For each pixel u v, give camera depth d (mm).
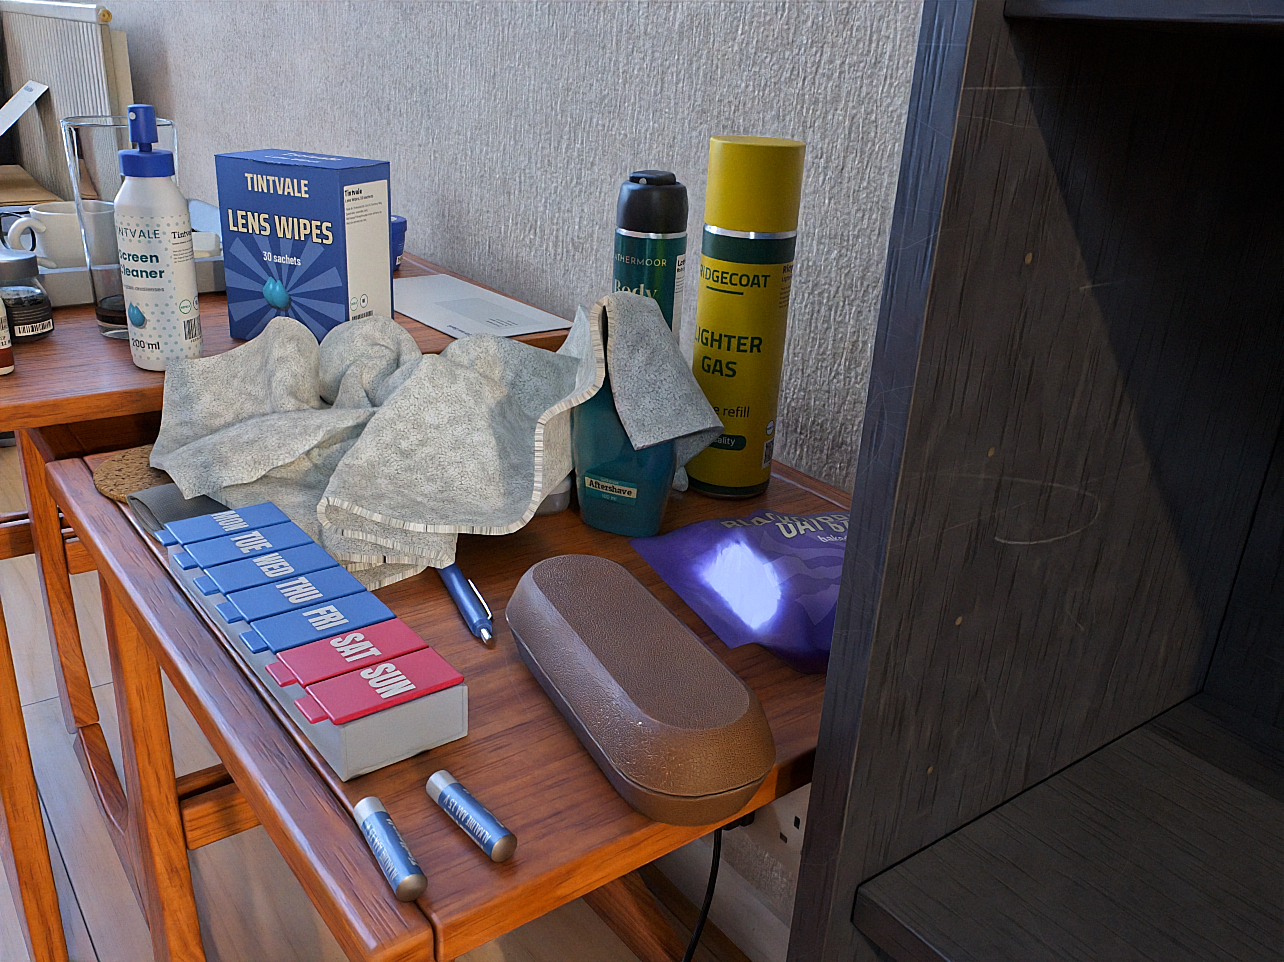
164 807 718
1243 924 400
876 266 689
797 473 708
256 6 1466
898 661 373
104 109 1886
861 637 364
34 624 1372
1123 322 385
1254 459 493
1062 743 474
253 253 783
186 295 723
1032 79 311
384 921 338
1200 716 526
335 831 373
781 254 608
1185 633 513
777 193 592
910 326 323
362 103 1255
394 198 1233
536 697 456
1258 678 525
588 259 945
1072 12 278
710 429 574
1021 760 456
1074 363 375
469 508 567
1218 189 393
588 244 941
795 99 718
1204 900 410
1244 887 418
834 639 374
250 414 698
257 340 717
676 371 565
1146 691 509
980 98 300
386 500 555
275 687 452
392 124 1203
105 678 1271
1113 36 326
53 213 882
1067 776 476
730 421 640
